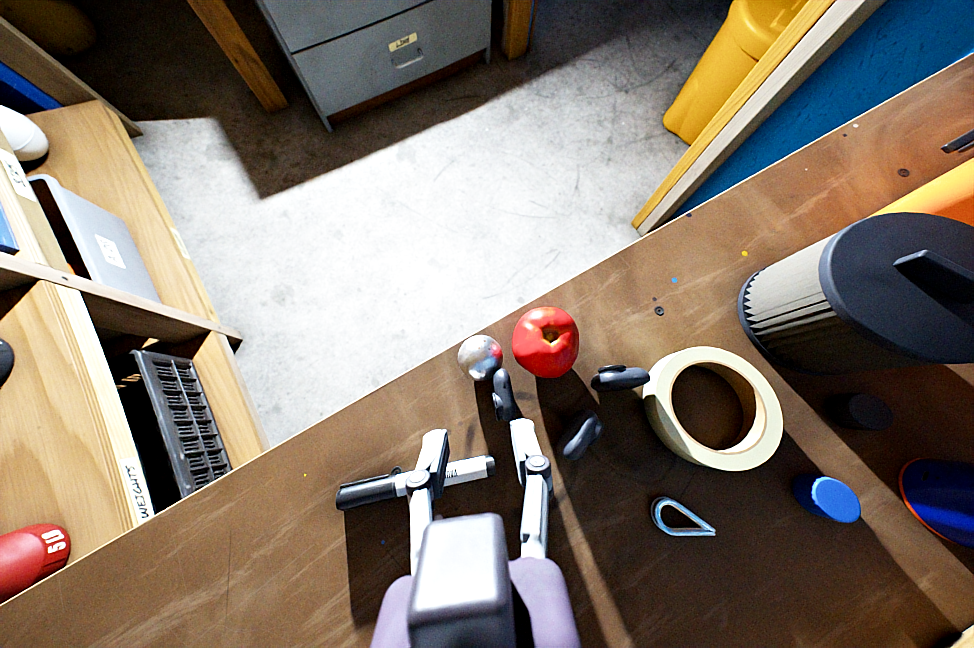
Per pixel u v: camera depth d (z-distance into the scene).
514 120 1.535
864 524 0.323
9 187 0.802
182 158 1.437
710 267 0.387
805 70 0.789
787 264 0.340
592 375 0.351
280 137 1.479
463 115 1.536
